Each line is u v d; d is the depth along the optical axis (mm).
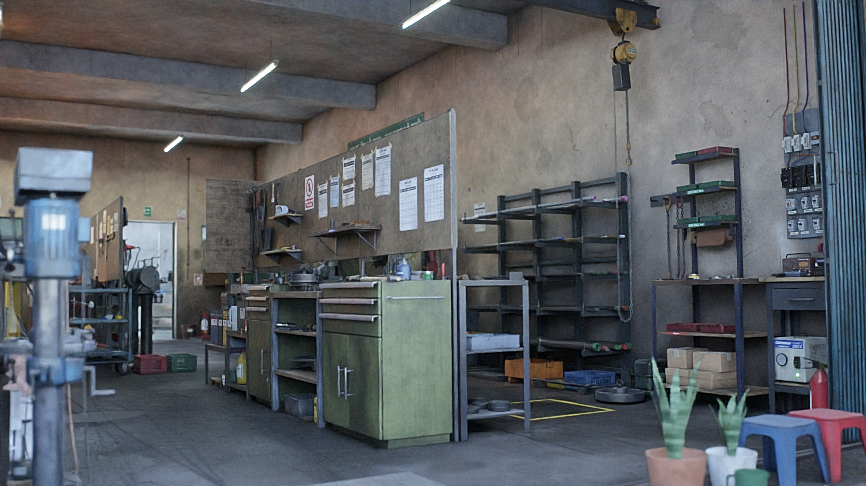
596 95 6704
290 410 5211
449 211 4262
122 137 13671
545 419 4887
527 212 6993
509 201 7779
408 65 9564
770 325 4849
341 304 4419
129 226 17756
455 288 4239
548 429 4532
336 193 5605
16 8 7392
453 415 4205
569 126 7007
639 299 6226
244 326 6013
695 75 5768
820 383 4197
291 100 9995
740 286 4862
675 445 2854
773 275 4865
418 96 9431
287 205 6491
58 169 2382
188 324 13878
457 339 4263
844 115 4032
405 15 7280
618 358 6416
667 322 5966
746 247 5356
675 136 5929
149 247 17947
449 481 3316
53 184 2375
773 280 4803
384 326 4020
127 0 7272
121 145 13777
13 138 12927
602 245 6609
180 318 14120
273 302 5413
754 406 5261
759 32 5285
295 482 3319
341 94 10206
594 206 6167
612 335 6483
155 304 15103
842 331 3920
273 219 6440
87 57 8702
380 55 9143
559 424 4696
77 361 2623
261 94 9681
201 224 14437
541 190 7259
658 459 2821
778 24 5155
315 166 5967
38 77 9786
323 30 8235
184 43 8579
